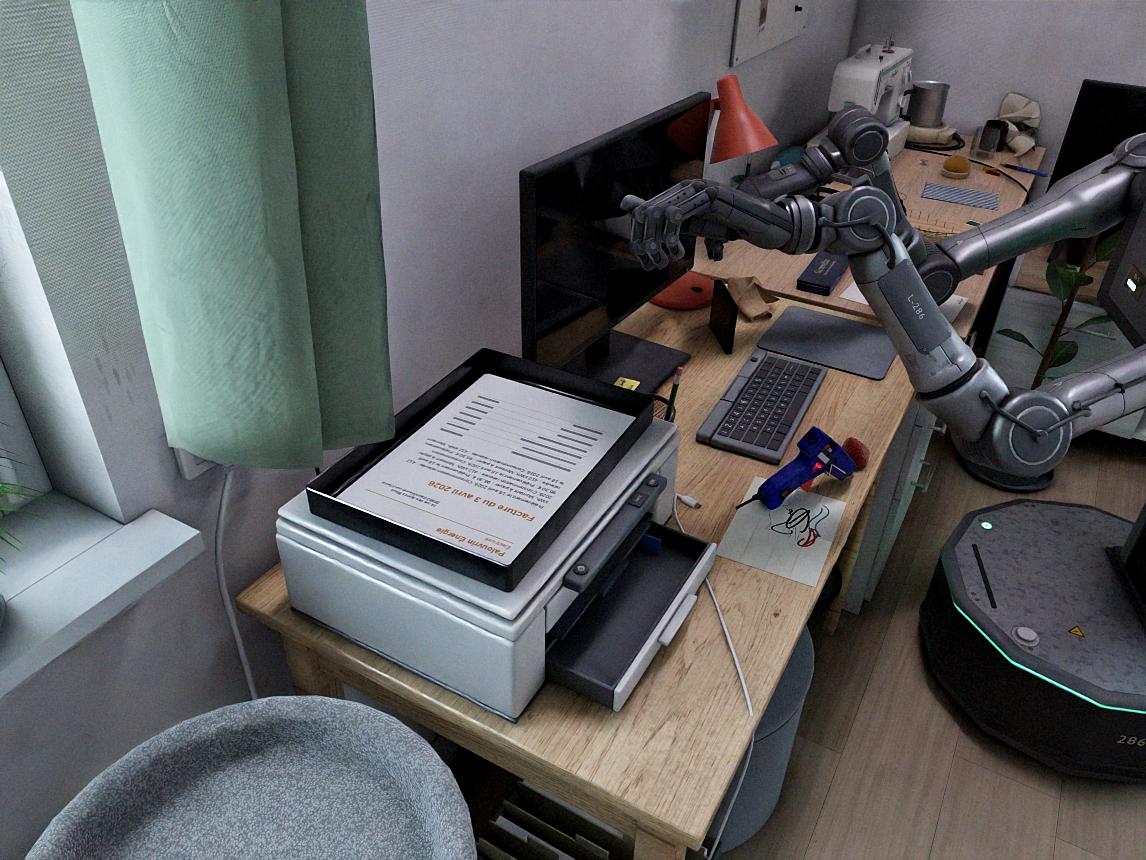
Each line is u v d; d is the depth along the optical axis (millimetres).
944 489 2418
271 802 702
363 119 600
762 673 929
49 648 736
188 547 840
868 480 1214
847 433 1309
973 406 1022
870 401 1385
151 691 949
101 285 756
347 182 618
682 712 885
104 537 836
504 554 837
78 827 647
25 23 641
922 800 1632
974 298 1710
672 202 933
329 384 696
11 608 758
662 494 1061
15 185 669
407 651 894
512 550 842
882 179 1391
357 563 859
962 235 1557
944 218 2070
